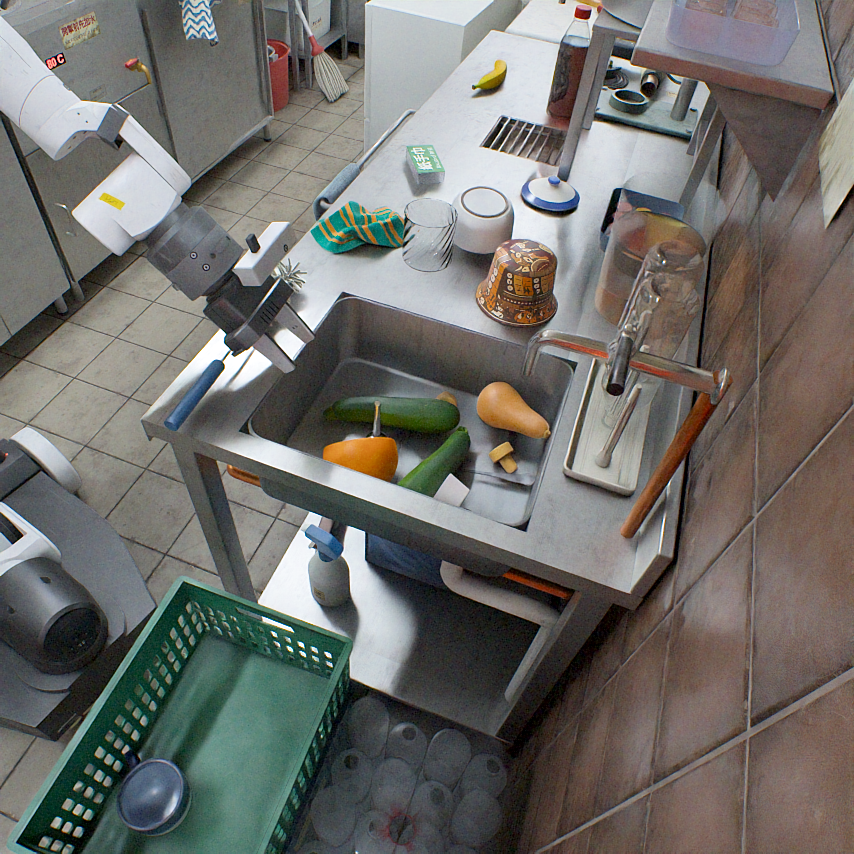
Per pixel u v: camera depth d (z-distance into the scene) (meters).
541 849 0.769
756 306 0.621
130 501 1.671
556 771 0.827
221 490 0.914
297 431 0.932
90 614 1.158
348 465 0.801
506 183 1.190
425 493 0.825
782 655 0.344
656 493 0.642
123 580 1.352
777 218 0.646
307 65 3.275
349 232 1.003
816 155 0.580
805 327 0.470
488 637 1.318
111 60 1.897
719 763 0.375
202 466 0.837
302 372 0.889
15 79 0.612
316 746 0.921
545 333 0.554
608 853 0.515
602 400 0.841
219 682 1.031
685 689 0.471
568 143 1.156
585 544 0.702
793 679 0.324
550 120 1.380
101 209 0.671
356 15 3.478
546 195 1.137
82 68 1.808
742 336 0.635
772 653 0.356
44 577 1.159
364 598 1.351
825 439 0.384
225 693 1.021
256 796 0.931
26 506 1.446
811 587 0.338
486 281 0.947
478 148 1.270
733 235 0.836
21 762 1.262
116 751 0.896
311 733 0.823
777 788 0.304
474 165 1.224
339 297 0.944
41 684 1.185
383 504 0.715
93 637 1.174
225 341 0.756
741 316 0.663
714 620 0.461
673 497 0.647
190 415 0.774
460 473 0.908
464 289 0.974
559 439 0.797
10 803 1.215
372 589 1.365
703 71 0.597
